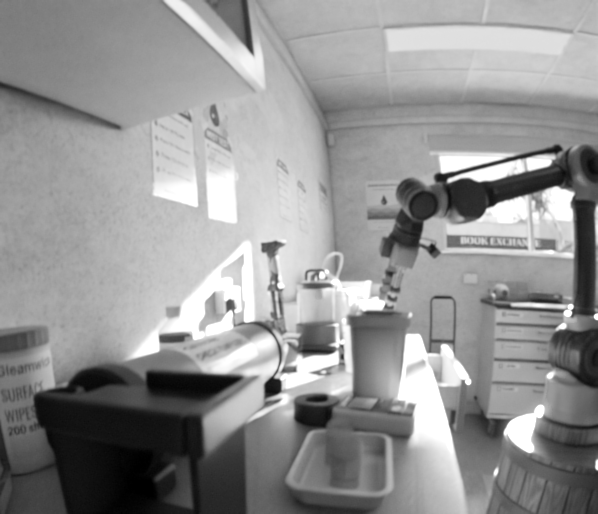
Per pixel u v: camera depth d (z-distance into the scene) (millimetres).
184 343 514
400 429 471
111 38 398
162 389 319
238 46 480
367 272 3059
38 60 418
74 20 344
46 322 615
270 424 562
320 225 2581
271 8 1510
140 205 817
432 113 2479
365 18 1514
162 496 368
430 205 643
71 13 329
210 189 1101
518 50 1410
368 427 496
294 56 2003
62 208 622
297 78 2033
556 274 2311
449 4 1224
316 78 2299
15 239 544
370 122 2714
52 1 299
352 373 657
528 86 1793
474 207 621
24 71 438
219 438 226
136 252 818
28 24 331
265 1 1450
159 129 851
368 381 636
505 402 2274
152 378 325
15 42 361
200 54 462
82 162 650
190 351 481
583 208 590
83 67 462
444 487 341
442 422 505
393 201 2823
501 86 1917
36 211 573
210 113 1078
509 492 728
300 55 1995
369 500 318
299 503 351
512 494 715
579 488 562
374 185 2861
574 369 651
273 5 1483
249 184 1380
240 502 295
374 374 628
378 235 2948
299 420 559
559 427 676
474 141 2331
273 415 600
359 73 2162
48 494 386
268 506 351
